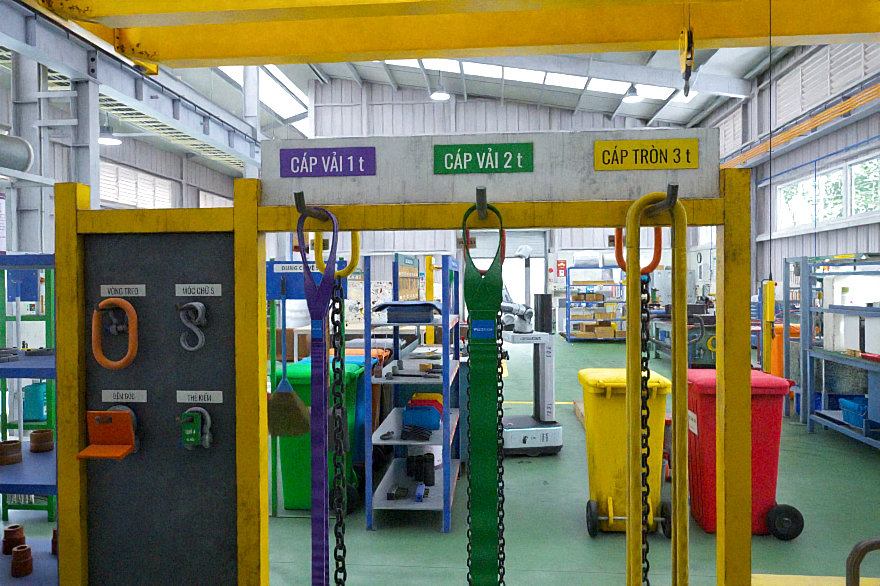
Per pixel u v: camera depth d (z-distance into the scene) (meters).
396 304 3.936
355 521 4.036
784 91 13.943
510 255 20.765
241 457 1.632
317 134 21.520
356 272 21.155
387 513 4.173
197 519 1.673
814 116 11.932
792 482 4.756
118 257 1.685
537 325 5.702
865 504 4.280
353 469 4.562
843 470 5.047
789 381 3.733
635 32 8.220
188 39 8.741
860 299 6.020
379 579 3.245
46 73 8.606
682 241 1.439
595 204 1.548
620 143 1.567
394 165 1.618
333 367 1.714
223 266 1.660
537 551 3.569
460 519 4.059
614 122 20.687
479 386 1.480
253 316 1.626
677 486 1.447
